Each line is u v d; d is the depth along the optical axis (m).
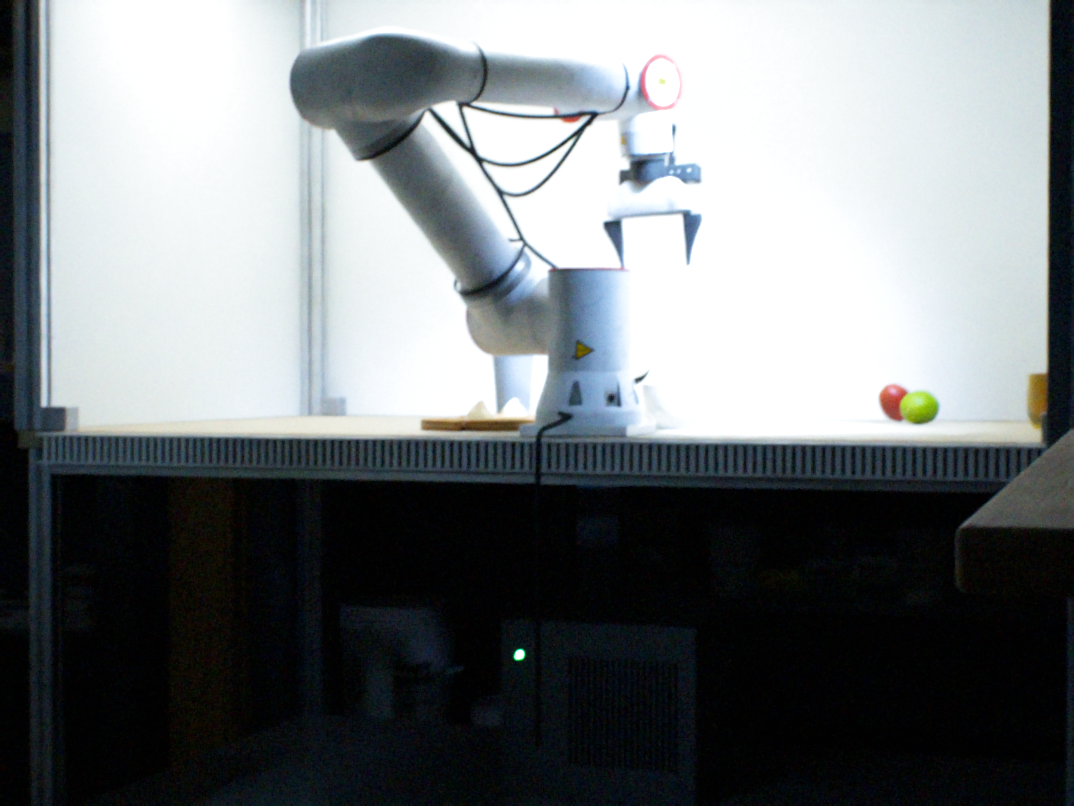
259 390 3.444
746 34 3.359
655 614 2.958
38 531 2.718
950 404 3.254
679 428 2.751
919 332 3.269
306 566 3.606
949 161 3.247
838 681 4.171
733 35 3.367
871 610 3.474
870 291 3.295
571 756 2.876
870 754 3.223
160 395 3.099
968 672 4.081
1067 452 0.968
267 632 4.044
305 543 3.606
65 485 4.791
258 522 3.999
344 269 3.621
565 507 3.937
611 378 2.469
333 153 3.625
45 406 2.697
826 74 3.314
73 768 4.176
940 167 3.253
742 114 3.364
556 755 2.884
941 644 4.098
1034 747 4.030
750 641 4.233
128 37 2.995
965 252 3.241
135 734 3.972
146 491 4.720
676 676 2.820
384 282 3.595
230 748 3.273
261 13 3.442
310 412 3.616
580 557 3.611
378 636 4.135
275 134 3.500
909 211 3.271
